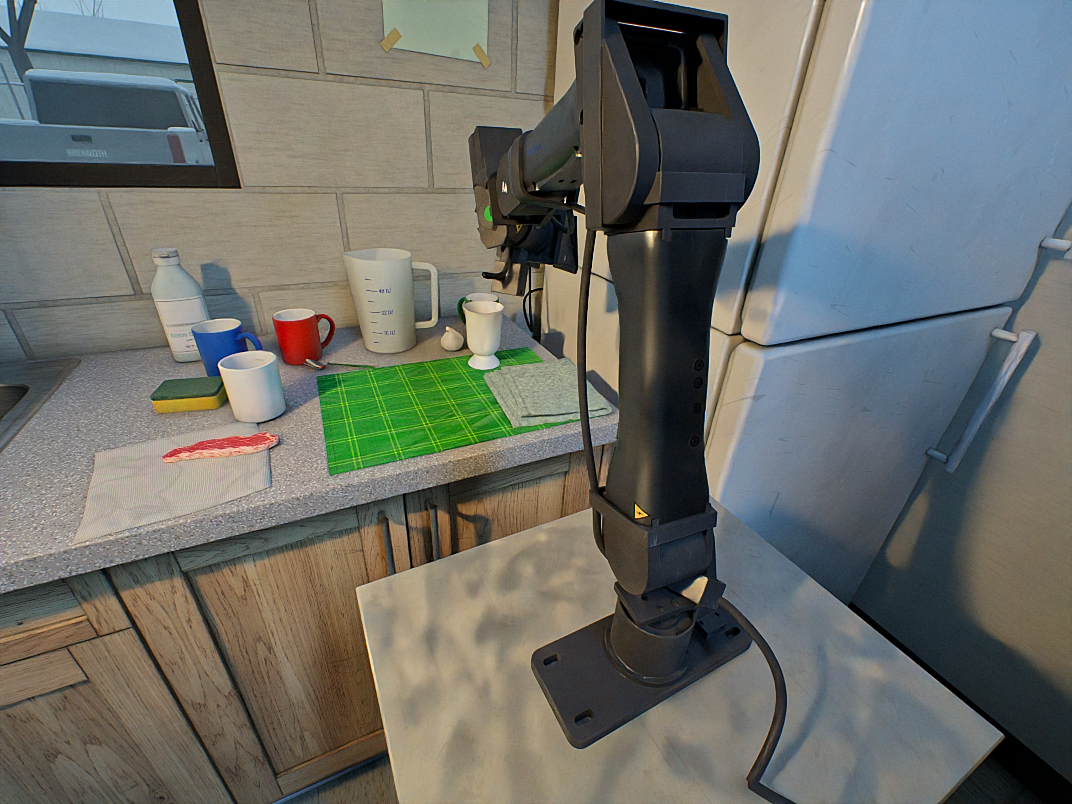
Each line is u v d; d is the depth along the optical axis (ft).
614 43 0.847
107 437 2.279
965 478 3.737
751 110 2.011
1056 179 2.597
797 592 1.511
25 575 1.656
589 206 0.960
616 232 0.976
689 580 1.166
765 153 1.986
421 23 3.063
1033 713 3.595
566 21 3.127
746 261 2.164
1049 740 3.534
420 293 3.873
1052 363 3.180
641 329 0.952
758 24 1.918
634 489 1.046
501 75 3.407
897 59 1.719
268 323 3.486
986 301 2.899
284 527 2.162
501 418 2.593
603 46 0.843
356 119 3.150
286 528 2.169
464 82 3.326
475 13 3.164
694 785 1.038
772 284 2.060
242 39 2.740
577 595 1.464
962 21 1.772
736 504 2.702
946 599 4.005
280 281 3.394
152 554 1.819
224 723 2.547
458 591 1.457
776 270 2.031
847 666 1.298
